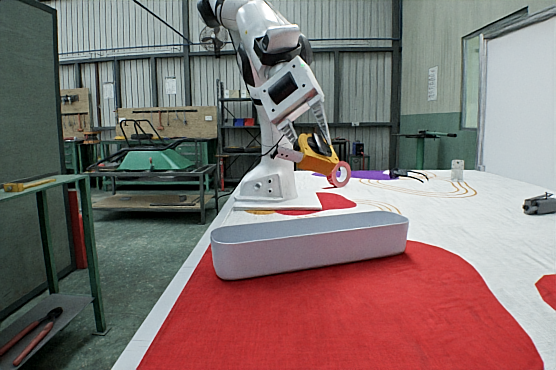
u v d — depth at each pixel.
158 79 6.214
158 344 0.403
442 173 1.694
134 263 2.770
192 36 6.061
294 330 0.432
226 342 0.408
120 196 4.463
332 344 0.401
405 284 0.547
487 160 1.717
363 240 0.624
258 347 0.399
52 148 2.364
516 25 1.385
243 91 5.745
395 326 0.432
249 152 5.809
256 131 6.217
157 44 6.121
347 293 0.524
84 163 6.277
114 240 3.324
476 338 0.394
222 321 0.454
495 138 1.640
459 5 3.579
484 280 0.544
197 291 0.537
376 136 6.065
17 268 1.999
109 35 6.162
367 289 0.535
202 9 1.015
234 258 0.554
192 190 5.792
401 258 0.653
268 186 1.092
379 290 0.530
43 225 1.732
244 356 0.383
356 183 1.454
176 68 6.159
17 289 1.988
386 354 0.378
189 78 6.078
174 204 3.908
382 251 0.644
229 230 0.643
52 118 2.358
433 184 1.405
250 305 0.494
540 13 1.229
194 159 5.600
